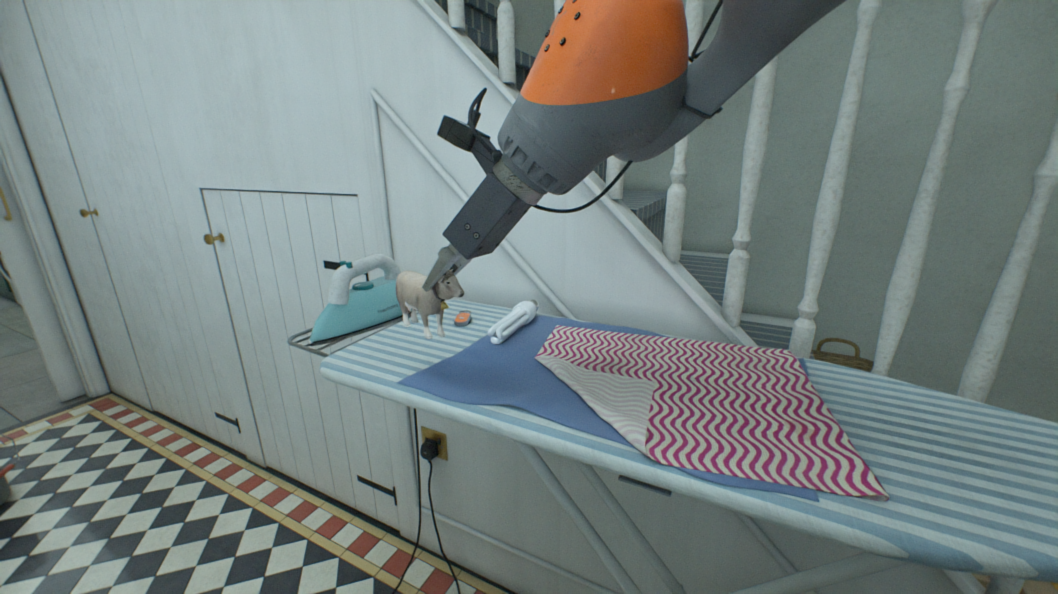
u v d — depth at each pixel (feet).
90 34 4.616
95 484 5.242
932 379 4.403
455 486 3.881
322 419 4.609
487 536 3.848
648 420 1.643
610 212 2.538
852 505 1.242
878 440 1.529
